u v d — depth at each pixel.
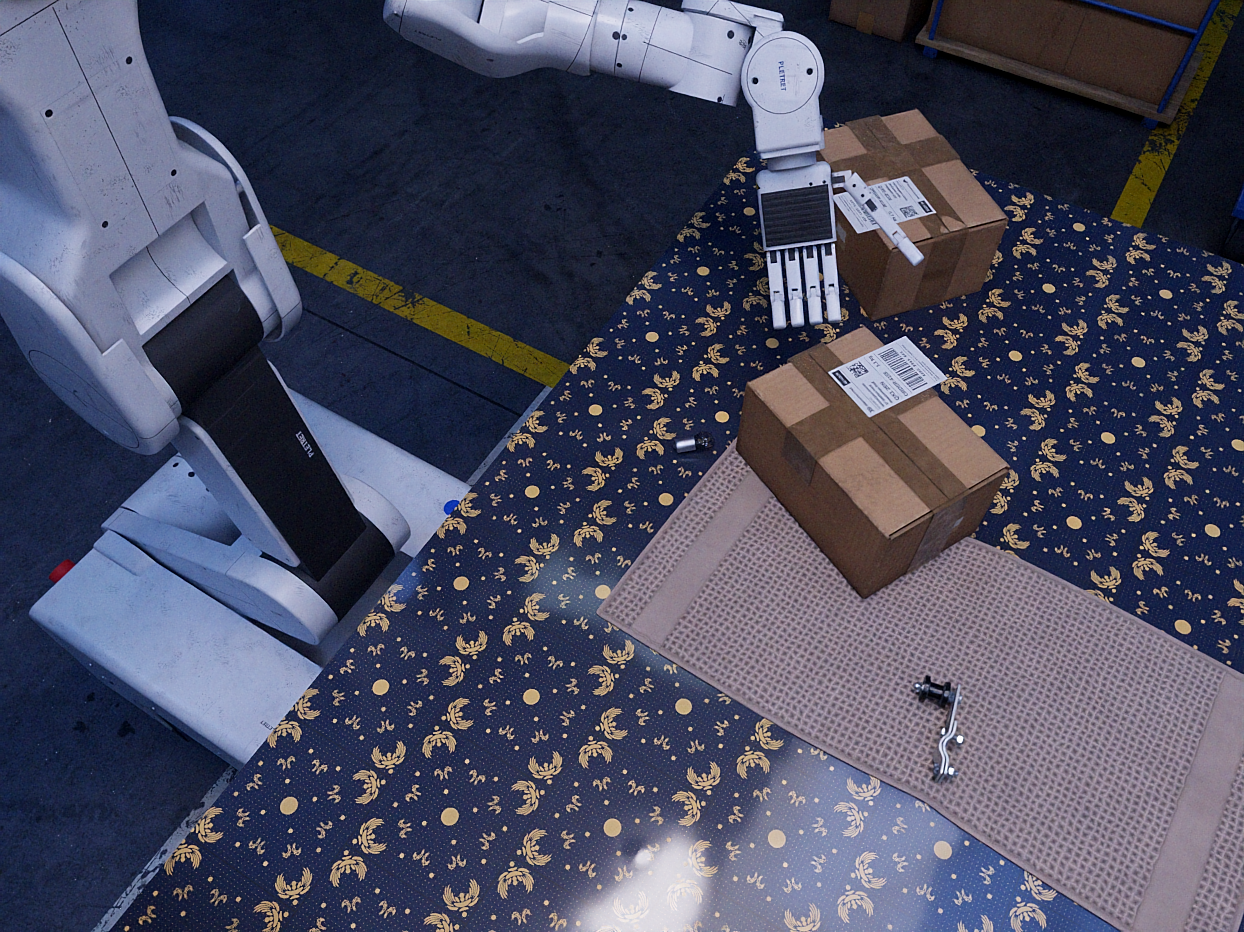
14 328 0.883
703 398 1.172
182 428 1.027
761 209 1.068
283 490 1.134
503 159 2.542
